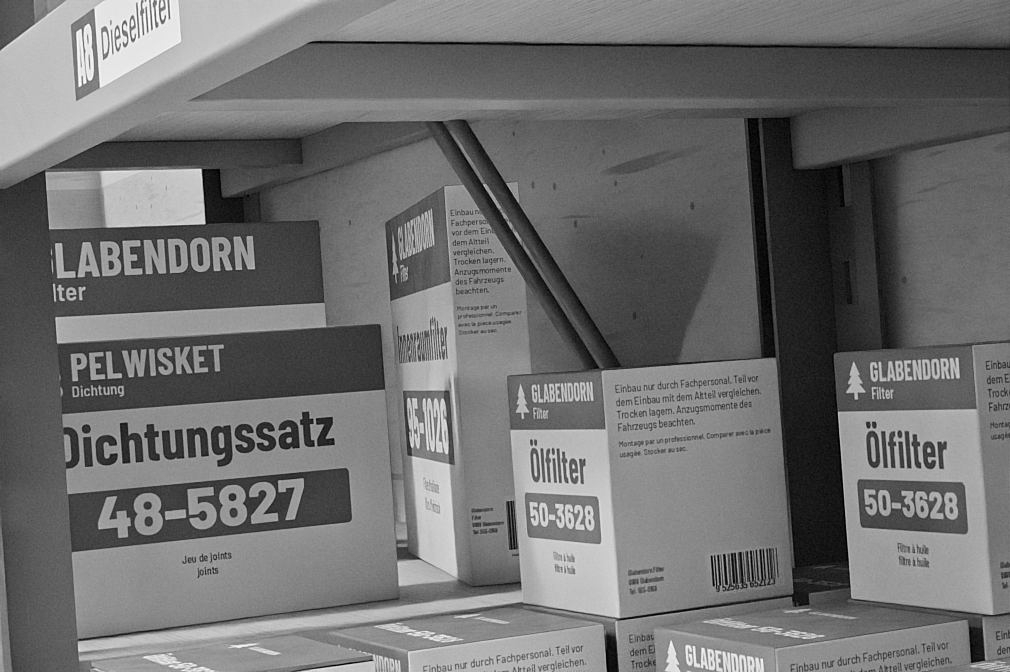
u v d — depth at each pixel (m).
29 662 0.843
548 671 0.779
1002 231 0.944
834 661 0.706
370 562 1.008
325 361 1.001
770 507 0.833
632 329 1.254
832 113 0.997
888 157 1.017
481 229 1.047
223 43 0.537
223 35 0.537
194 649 0.800
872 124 0.969
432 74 0.709
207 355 0.973
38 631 0.846
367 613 0.963
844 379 0.804
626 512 0.802
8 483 0.842
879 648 0.714
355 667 0.744
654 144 1.218
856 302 1.047
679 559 0.812
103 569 0.946
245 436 0.980
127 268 1.157
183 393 0.967
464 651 0.763
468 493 1.042
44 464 0.850
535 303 1.368
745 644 0.712
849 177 1.047
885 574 0.788
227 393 0.977
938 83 0.812
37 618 0.846
